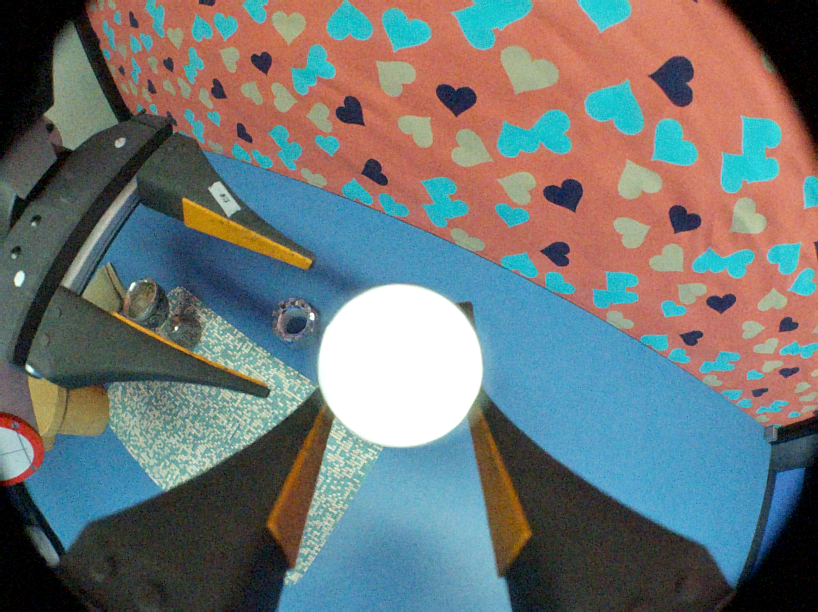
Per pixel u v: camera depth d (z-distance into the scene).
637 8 0.095
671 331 0.314
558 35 0.145
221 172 0.446
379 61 0.227
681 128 0.145
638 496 0.276
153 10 0.199
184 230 0.394
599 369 0.346
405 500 0.278
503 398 0.327
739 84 0.084
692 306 0.264
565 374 0.342
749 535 0.209
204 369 0.089
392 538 0.259
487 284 0.385
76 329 0.064
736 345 0.251
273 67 0.268
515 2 0.137
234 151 0.442
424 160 0.312
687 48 0.094
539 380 0.338
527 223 0.317
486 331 0.359
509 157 0.261
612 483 0.285
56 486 0.203
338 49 0.228
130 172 0.093
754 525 0.216
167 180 0.098
